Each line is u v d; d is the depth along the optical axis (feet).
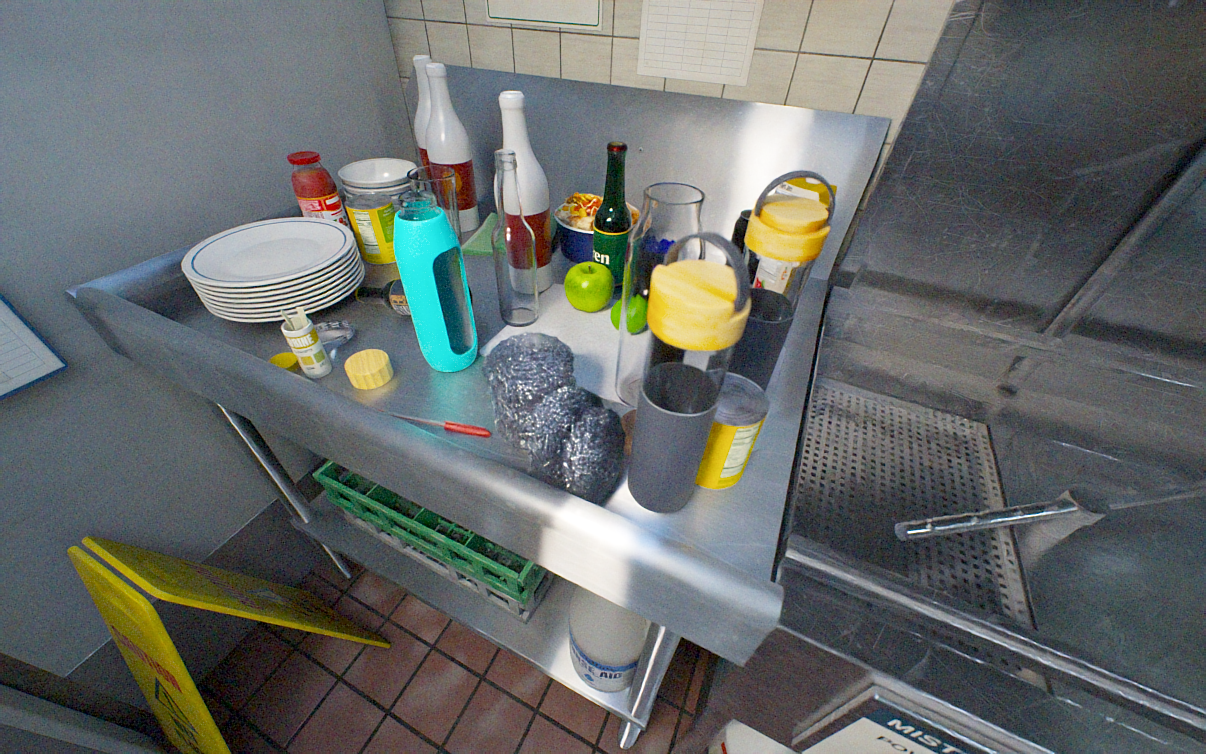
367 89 3.236
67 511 2.454
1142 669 1.547
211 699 3.433
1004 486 2.102
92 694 2.845
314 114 2.963
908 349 2.782
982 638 1.257
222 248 2.291
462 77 3.169
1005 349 2.341
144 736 3.133
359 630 3.575
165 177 2.386
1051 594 1.730
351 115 3.190
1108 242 2.109
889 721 1.287
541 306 2.406
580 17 2.685
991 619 1.288
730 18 2.388
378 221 2.552
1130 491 1.844
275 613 2.747
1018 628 1.272
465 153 2.784
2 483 2.195
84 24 1.980
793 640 1.329
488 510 1.429
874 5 2.134
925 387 2.606
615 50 2.713
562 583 3.182
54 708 2.555
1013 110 1.988
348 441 1.601
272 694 3.468
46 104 1.954
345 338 2.122
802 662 1.382
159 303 2.336
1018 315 2.436
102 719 2.946
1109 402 2.482
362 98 3.223
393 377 1.970
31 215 2.014
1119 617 1.674
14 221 1.976
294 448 3.624
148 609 2.049
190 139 2.430
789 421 1.845
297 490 3.302
